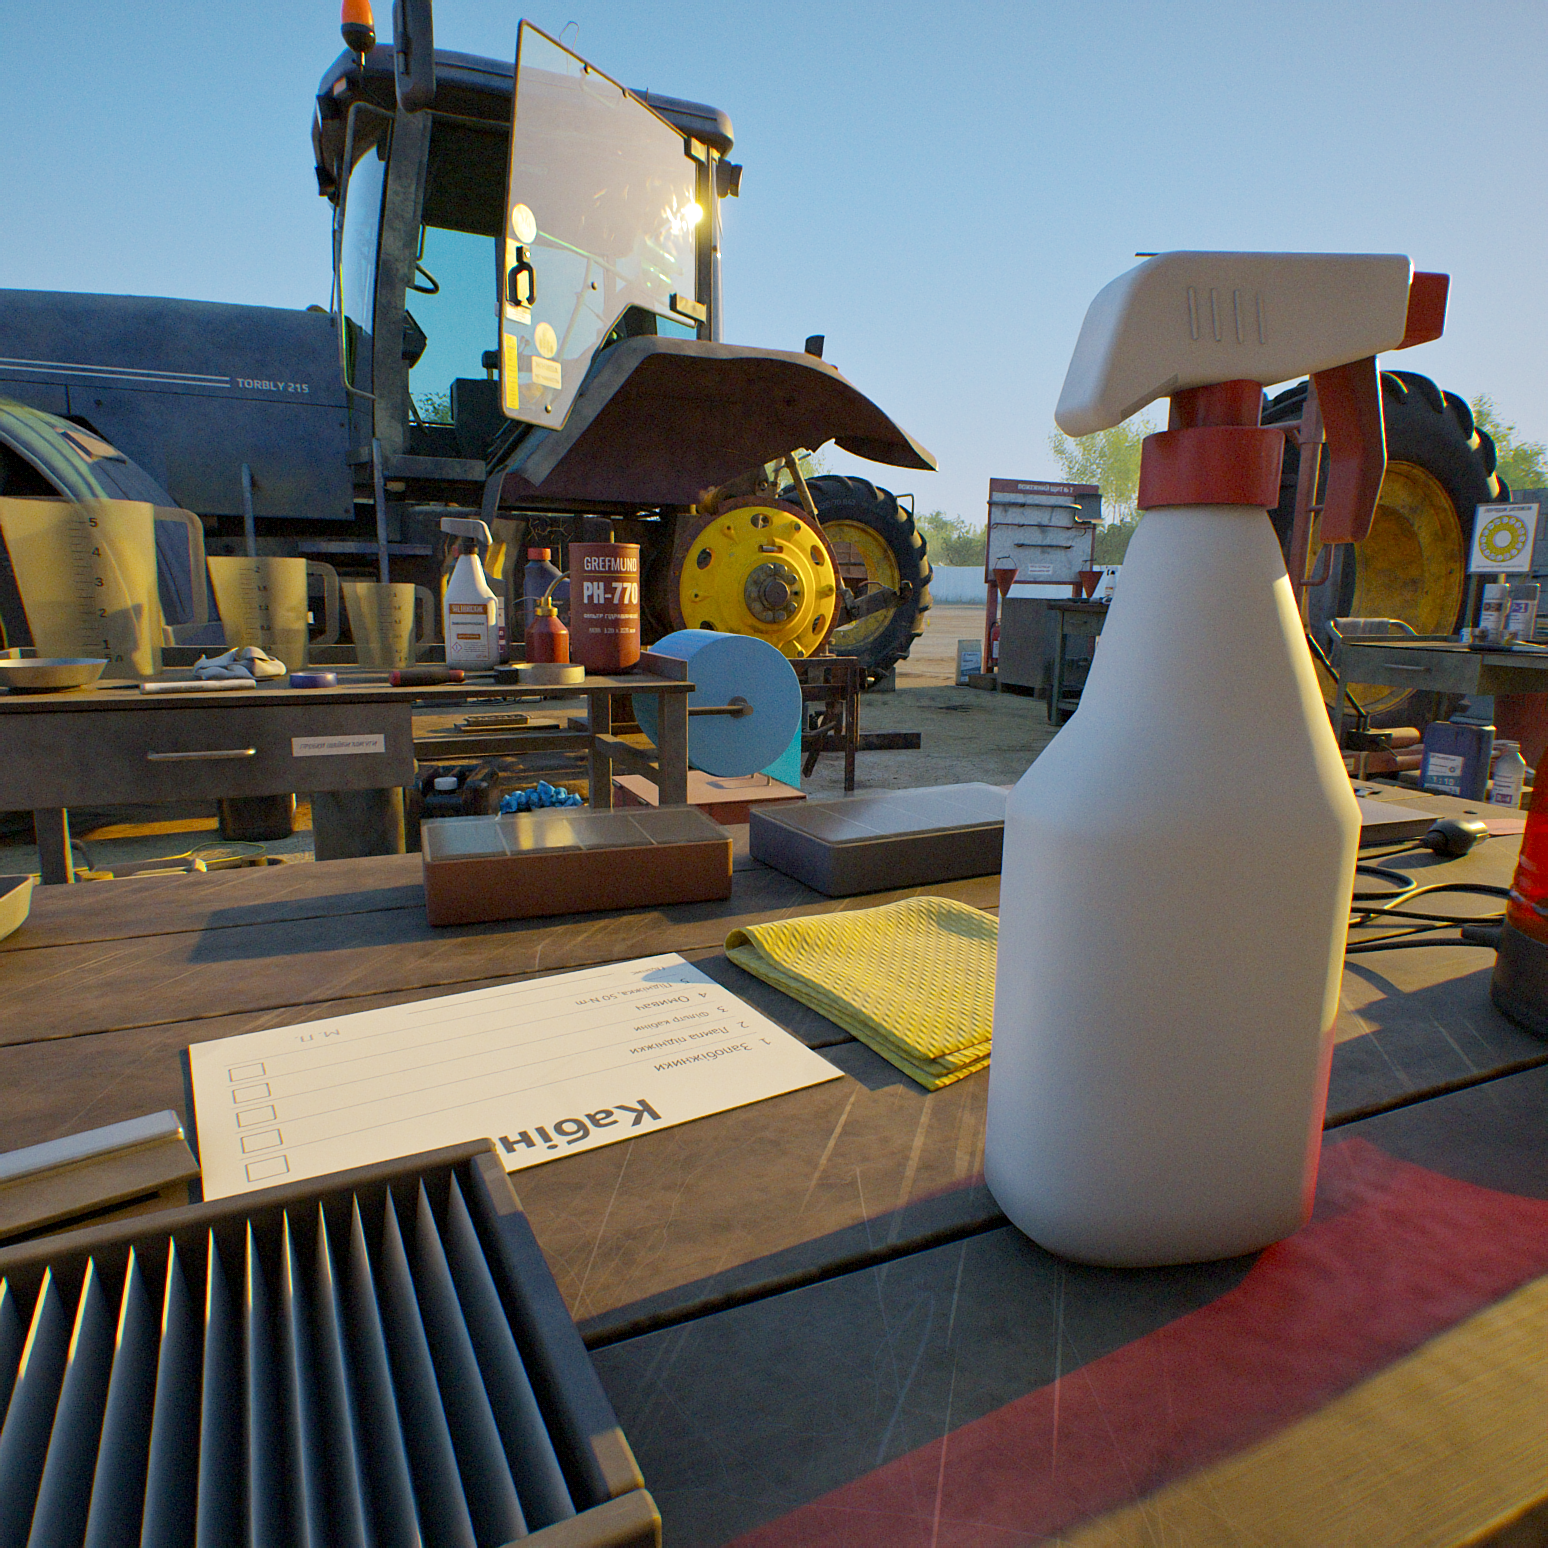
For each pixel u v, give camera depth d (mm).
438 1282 235
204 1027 418
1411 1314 265
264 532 4654
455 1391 214
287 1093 364
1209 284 243
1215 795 252
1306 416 3900
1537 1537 213
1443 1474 217
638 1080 378
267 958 495
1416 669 3121
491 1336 221
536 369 3810
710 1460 217
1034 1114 274
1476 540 3498
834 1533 201
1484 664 2990
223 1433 201
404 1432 210
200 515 4502
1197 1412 232
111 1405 191
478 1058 393
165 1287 238
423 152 4252
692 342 4269
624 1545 161
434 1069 384
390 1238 250
